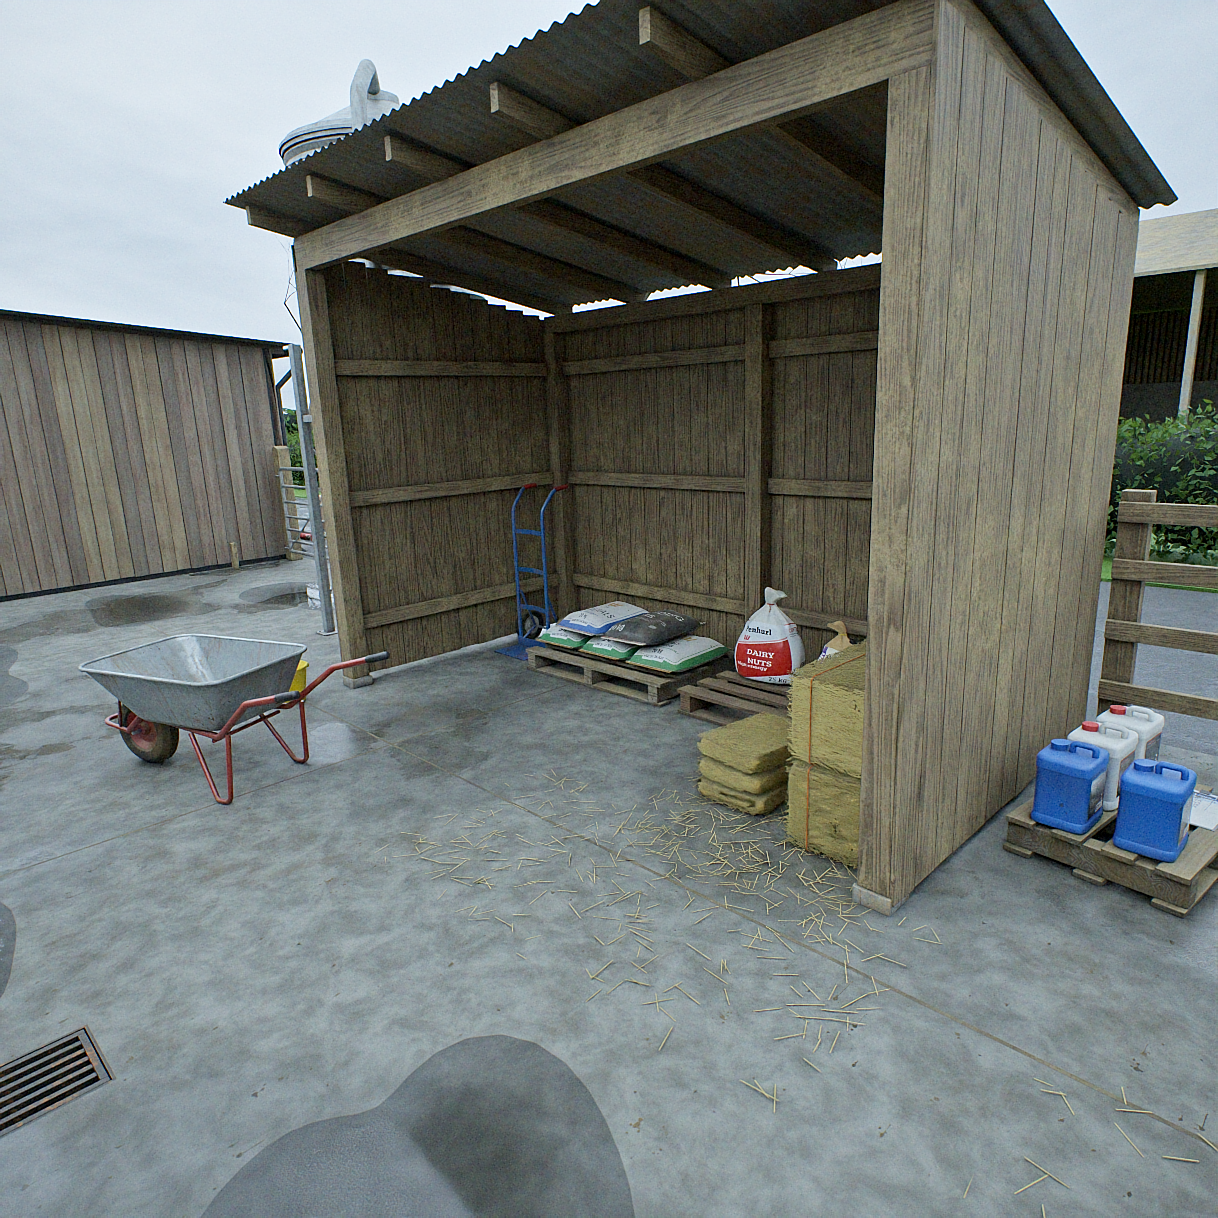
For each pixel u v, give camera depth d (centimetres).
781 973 250.9
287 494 1018.1
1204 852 281.3
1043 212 279.2
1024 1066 212.7
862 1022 229.9
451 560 585.8
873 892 280.1
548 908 288.4
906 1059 216.4
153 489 930.2
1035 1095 203.8
